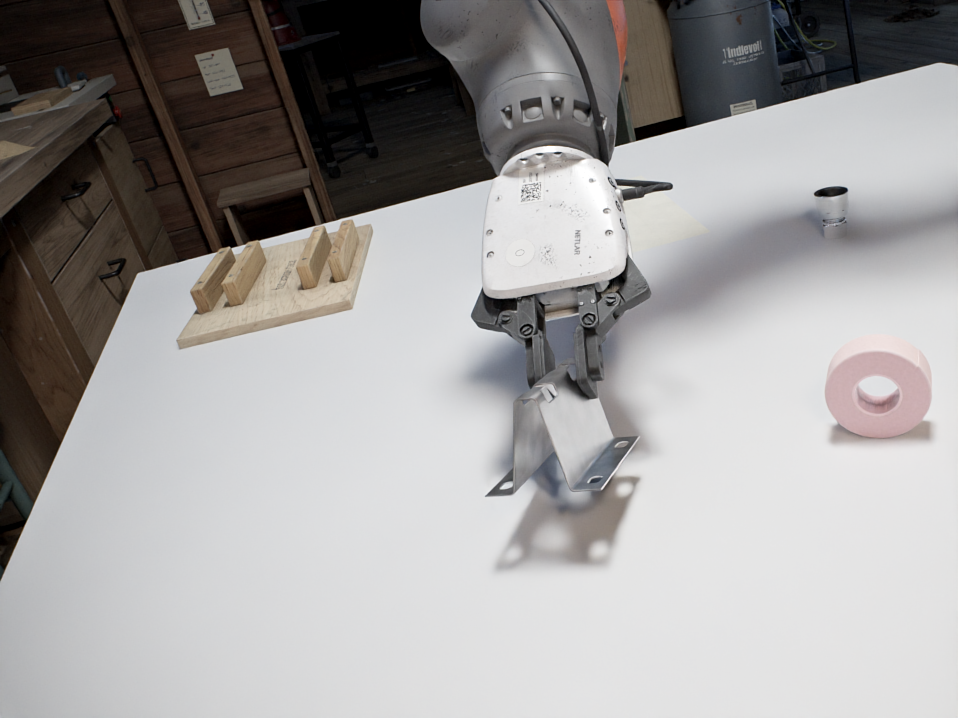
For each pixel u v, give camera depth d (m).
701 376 0.794
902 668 0.482
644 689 0.500
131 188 2.992
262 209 3.551
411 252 1.233
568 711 0.496
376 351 0.964
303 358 0.982
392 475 0.741
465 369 0.888
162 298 1.251
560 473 0.700
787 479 0.644
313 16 7.624
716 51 3.298
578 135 0.697
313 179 3.480
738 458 0.676
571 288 0.666
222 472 0.794
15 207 1.750
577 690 0.508
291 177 3.319
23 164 1.710
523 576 0.601
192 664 0.582
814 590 0.544
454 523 0.667
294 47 4.991
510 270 0.661
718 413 0.736
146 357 1.067
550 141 0.690
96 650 0.611
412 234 1.304
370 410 0.848
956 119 1.332
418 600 0.599
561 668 0.524
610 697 0.499
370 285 1.147
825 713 0.466
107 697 0.569
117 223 2.392
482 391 0.842
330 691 0.540
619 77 0.751
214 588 0.649
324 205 3.527
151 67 3.223
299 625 0.598
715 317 0.892
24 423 1.893
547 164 0.688
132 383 1.006
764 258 1.000
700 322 0.888
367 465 0.762
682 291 0.961
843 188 1.001
